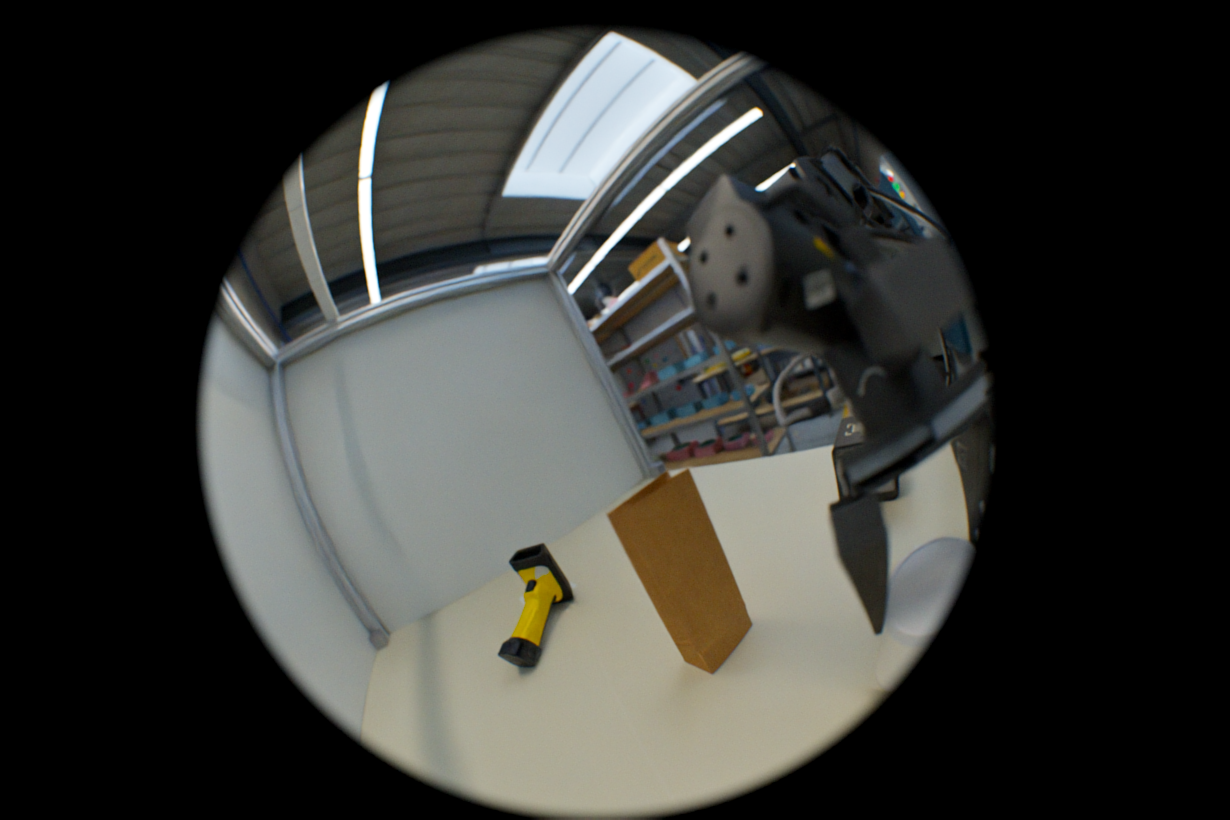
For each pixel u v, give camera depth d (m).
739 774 0.052
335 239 1.247
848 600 0.159
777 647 0.169
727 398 1.754
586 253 3.967
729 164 2.427
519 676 0.266
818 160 0.088
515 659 0.270
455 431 0.676
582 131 1.906
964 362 0.719
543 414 0.812
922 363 0.060
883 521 0.063
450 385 0.690
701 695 0.160
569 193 2.497
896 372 0.070
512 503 0.713
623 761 0.107
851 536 0.073
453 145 1.165
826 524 0.284
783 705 0.102
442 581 0.568
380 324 0.604
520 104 1.035
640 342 1.770
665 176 2.551
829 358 0.114
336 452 0.494
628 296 1.678
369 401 0.566
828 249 0.074
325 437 0.482
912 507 0.176
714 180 2.797
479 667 0.297
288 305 1.266
